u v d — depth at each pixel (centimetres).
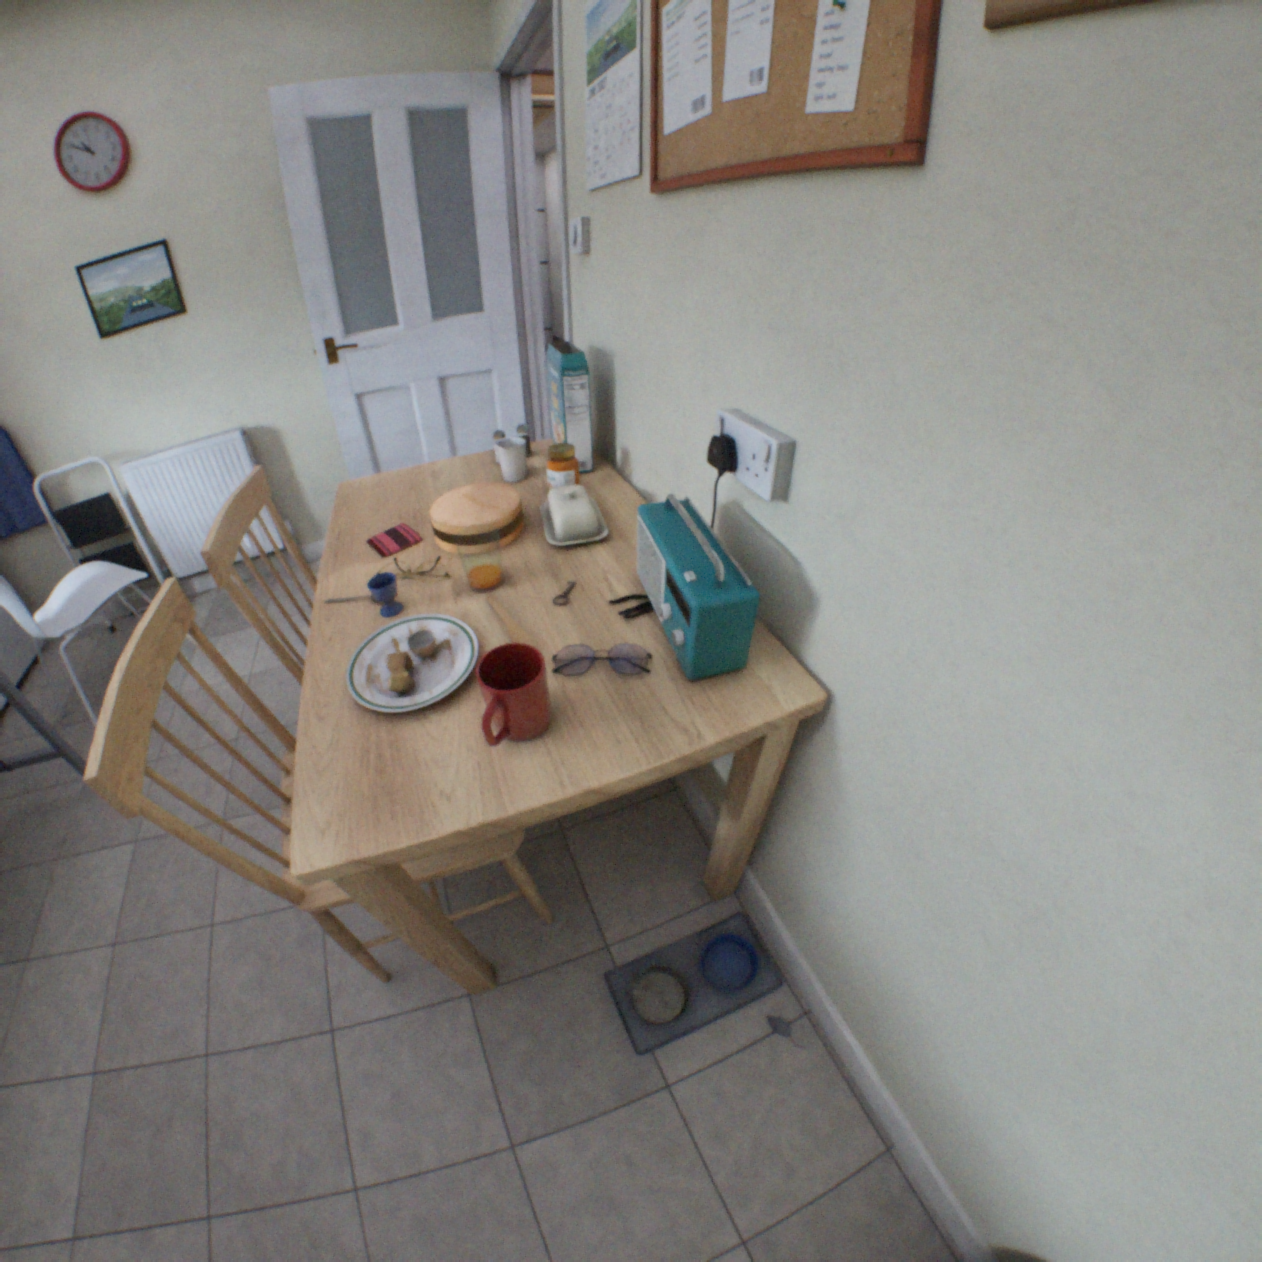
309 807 51.9
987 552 40.7
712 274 67.1
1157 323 22.3
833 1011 83.4
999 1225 43.4
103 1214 43.6
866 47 31.1
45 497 152.3
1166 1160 24.0
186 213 127.9
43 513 152.2
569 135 97.6
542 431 235.9
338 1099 72.4
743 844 93.9
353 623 78.5
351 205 144.3
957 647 46.3
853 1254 52.5
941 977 54.8
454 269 175.0
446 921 76.9
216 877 107.5
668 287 79.5
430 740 60.8
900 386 44.6
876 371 46.8
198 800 125.1
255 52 106.0
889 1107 67.7
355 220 148.1
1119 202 21.3
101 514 160.8
